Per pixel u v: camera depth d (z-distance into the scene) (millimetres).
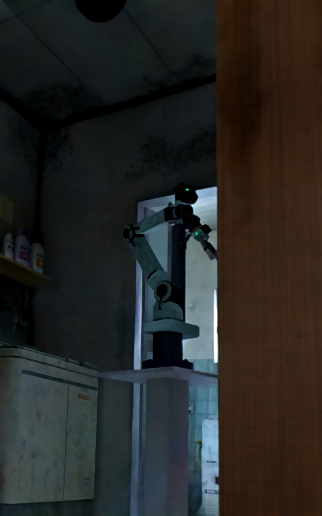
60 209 3631
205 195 3204
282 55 1016
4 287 3389
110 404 3167
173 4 2738
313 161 949
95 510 3087
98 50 3082
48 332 3488
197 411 4716
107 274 3348
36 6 2803
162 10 2779
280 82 1008
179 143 3268
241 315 961
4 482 2497
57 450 2798
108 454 3113
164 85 3338
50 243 3619
